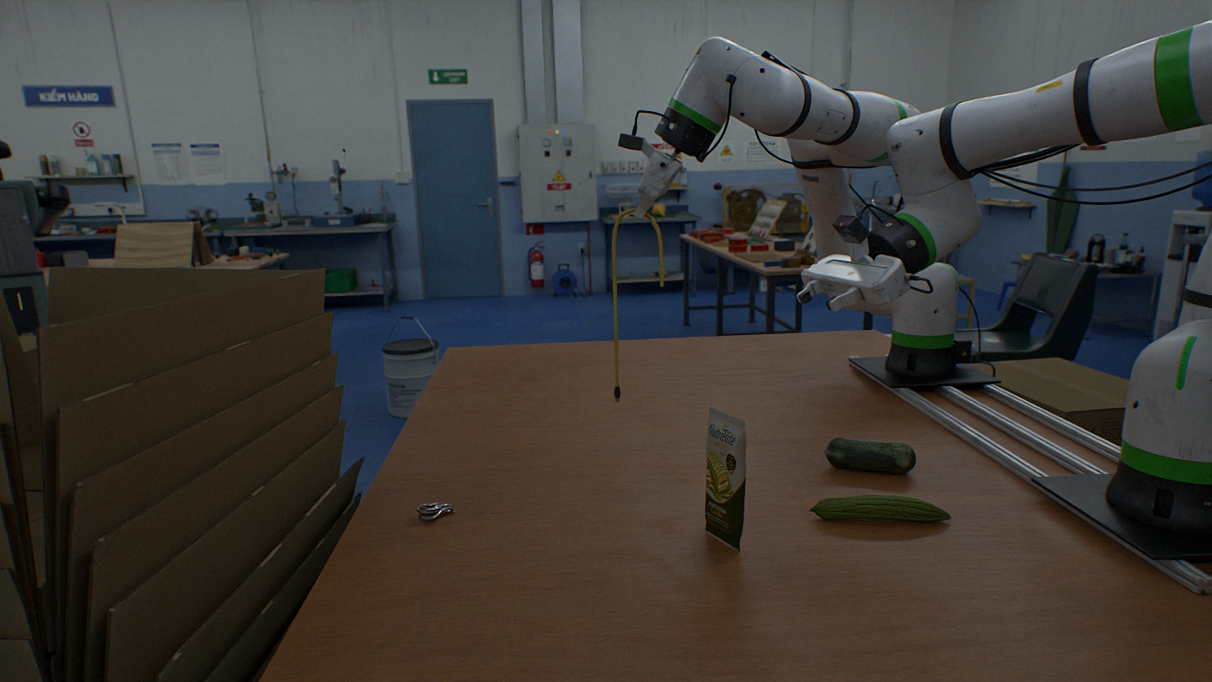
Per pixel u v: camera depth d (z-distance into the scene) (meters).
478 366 2.091
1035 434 1.430
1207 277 1.152
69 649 0.848
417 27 7.985
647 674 0.823
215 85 7.893
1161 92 0.994
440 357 6.001
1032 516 1.158
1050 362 2.883
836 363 2.026
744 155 8.673
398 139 8.197
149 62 7.780
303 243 8.339
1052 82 1.107
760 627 0.900
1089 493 1.169
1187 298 1.183
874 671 0.820
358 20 7.908
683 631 0.896
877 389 1.793
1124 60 1.027
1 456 0.784
